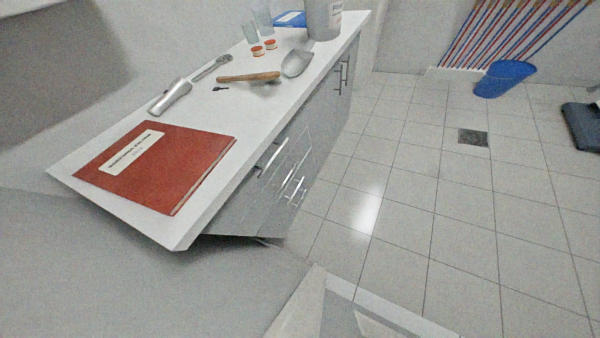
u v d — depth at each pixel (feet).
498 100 4.727
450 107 4.801
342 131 4.784
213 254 1.516
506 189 3.331
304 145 2.229
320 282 1.933
